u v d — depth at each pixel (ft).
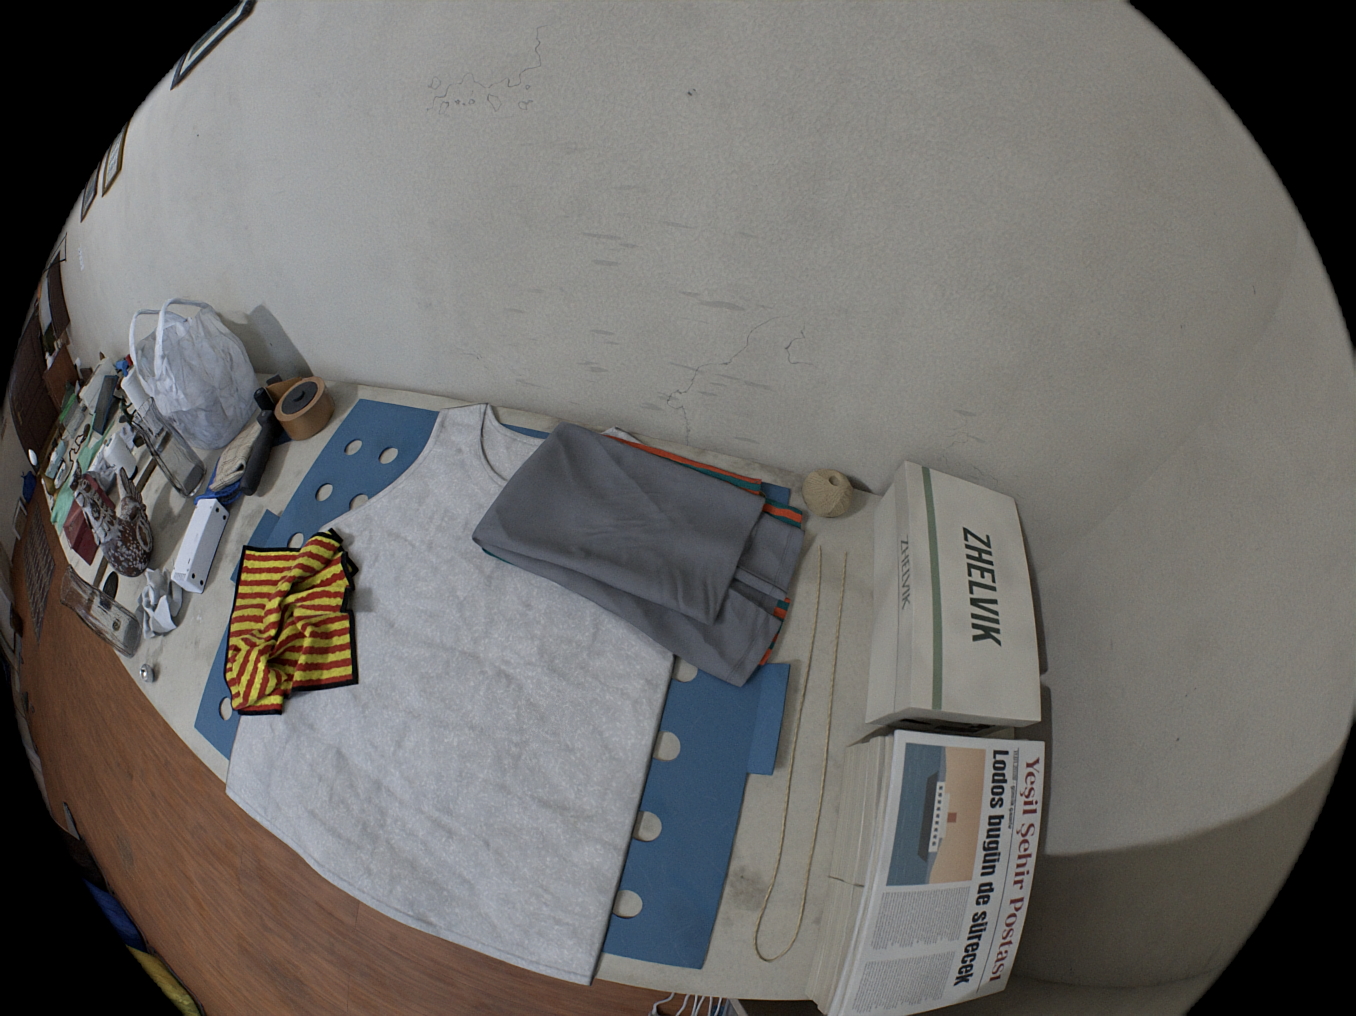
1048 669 2.092
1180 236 0.642
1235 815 0.475
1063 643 2.024
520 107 0.993
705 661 1.619
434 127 1.031
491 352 1.958
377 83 0.816
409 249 1.500
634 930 1.136
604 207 1.310
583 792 1.355
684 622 1.651
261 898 2.141
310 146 0.986
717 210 1.262
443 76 0.853
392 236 1.441
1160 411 1.240
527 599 1.674
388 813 1.195
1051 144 0.699
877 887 0.998
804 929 1.179
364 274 1.612
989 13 0.406
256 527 1.610
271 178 1.069
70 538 1.011
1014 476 1.862
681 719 1.533
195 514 1.494
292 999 1.497
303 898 2.347
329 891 2.491
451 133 1.061
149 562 1.428
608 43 0.795
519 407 2.246
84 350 2.036
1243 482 0.871
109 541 1.023
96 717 2.048
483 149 1.127
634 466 1.953
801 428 1.992
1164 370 1.091
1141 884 0.803
